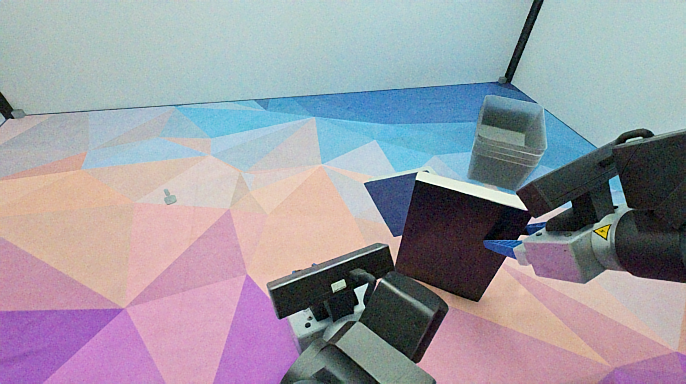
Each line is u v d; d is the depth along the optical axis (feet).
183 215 2.100
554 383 1.457
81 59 2.702
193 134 2.768
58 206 2.120
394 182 2.398
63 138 2.658
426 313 0.784
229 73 3.034
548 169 2.588
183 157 2.536
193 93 3.084
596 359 1.540
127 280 1.751
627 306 1.745
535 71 3.376
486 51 3.472
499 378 1.463
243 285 1.752
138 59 2.792
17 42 2.536
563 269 1.009
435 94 3.470
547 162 2.655
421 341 0.856
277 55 3.021
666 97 2.303
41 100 2.843
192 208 2.147
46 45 2.588
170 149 2.604
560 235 1.029
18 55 2.592
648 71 2.390
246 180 2.367
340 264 1.021
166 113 2.997
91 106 2.964
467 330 1.616
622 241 0.892
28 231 1.966
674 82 2.249
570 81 3.004
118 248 1.898
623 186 0.875
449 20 3.160
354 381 0.682
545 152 2.757
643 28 2.388
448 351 1.540
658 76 2.334
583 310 1.718
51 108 2.903
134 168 2.420
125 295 1.688
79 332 1.546
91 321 1.585
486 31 3.321
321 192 2.303
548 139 2.905
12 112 2.804
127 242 1.931
